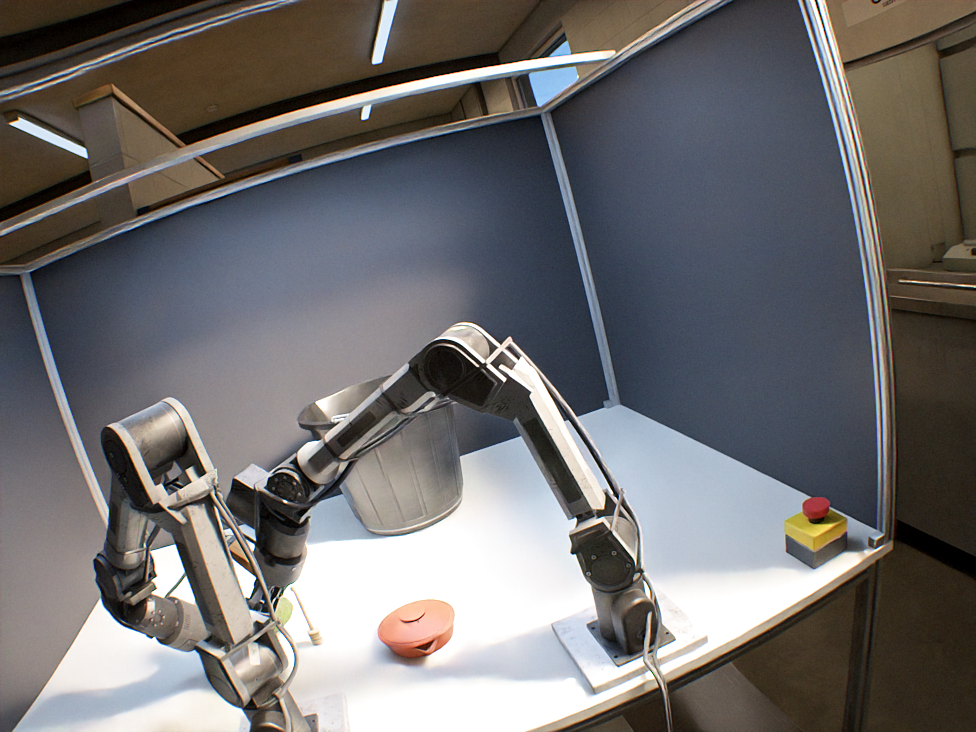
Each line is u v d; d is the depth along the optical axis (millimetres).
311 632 883
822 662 1450
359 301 1449
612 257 1403
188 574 562
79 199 899
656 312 1280
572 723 637
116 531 623
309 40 4297
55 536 1092
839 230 694
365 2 3863
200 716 744
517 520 1150
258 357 1414
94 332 1304
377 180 1410
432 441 1180
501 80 6351
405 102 7455
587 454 1367
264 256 1379
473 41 5528
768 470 1025
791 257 810
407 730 666
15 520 957
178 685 827
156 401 1370
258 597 799
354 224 1415
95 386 1325
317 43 4423
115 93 1307
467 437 1567
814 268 768
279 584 807
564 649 753
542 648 767
